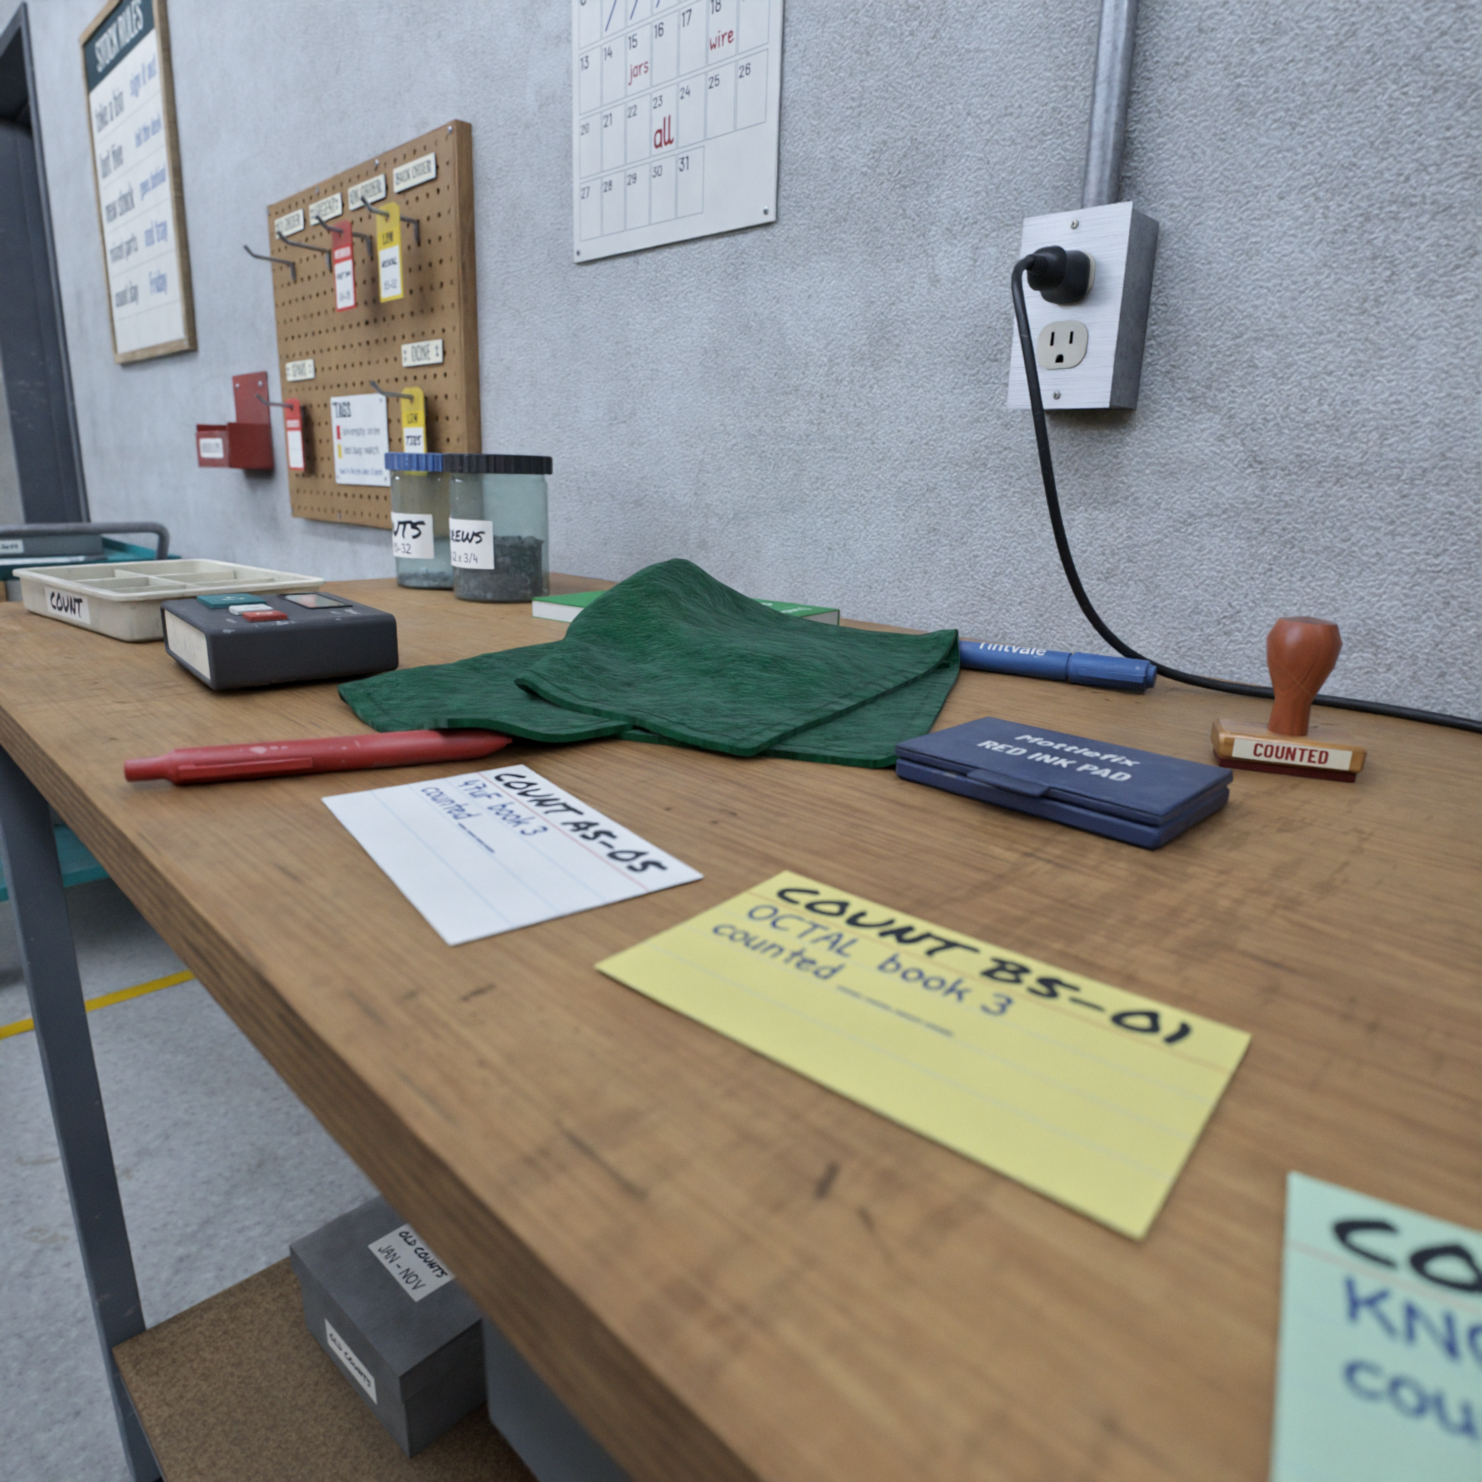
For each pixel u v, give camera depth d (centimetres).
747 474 86.1
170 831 30.2
